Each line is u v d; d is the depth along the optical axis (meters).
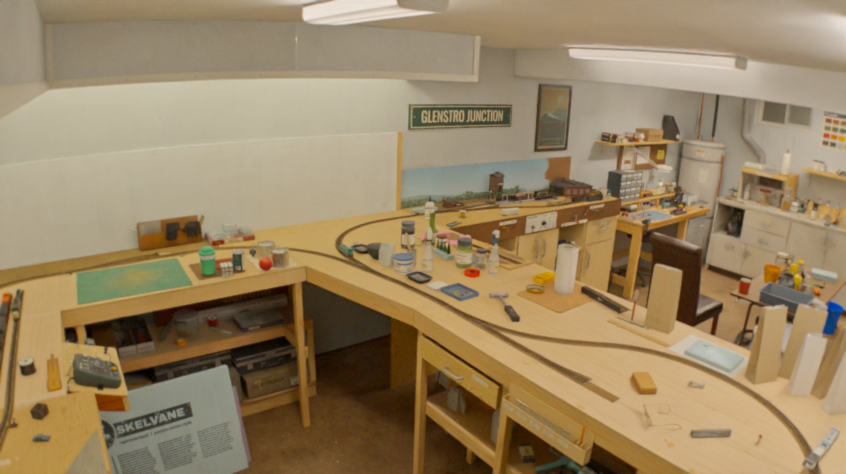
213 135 3.128
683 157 6.230
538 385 1.827
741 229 5.959
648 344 2.118
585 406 1.699
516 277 2.814
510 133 4.588
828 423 1.518
